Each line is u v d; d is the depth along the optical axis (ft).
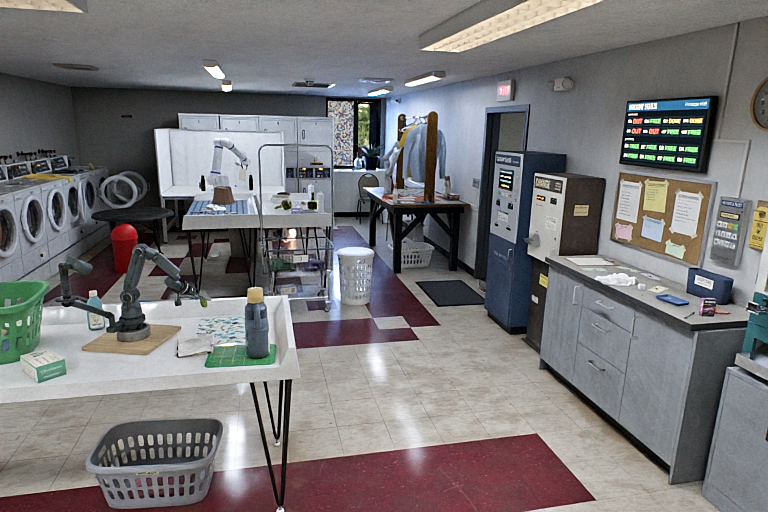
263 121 30.898
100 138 32.539
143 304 8.970
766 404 7.633
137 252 7.661
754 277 9.175
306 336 15.152
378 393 12.003
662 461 9.575
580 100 14.010
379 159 36.817
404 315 17.034
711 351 8.562
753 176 9.132
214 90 32.135
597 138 13.351
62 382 6.743
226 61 17.031
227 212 19.551
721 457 8.428
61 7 8.225
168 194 26.178
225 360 7.457
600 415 11.290
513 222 14.883
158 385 6.976
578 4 7.272
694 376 8.611
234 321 8.954
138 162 33.359
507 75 18.105
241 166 29.288
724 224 9.574
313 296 18.718
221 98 33.542
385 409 11.329
